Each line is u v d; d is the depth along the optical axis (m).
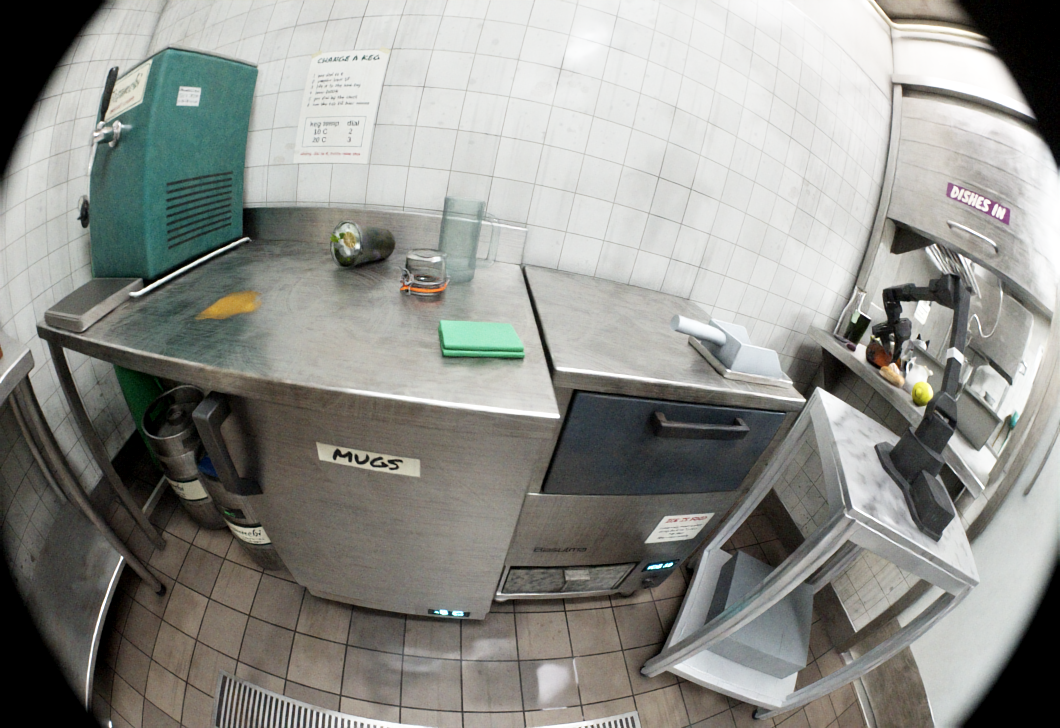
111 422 0.594
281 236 0.715
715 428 0.475
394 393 0.318
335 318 0.421
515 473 0.411
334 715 0.439
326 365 0.330
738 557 0.818
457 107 0.645
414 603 0.606
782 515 1.202
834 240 0.869
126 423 0.683
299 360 0.325
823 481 1.033
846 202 0.795
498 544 0.492
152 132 0.240
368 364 0.349
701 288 0.934
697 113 0.676
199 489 0.652
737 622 0.480
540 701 0.607
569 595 0.796
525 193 0.769
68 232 0.272
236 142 0.502
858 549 0.643
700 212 0.818
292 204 0.698
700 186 0.781
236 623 0.527
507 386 0.370
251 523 0.603
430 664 0.647
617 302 0.733
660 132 0.705
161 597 0.437
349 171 0.686
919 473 0.347
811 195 0.789
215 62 0.297
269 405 0.330
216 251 0.551
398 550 0.487
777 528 1.208
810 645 0.703
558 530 0.616
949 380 0.328
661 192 0.787
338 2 0.430
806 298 0.979
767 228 0.846
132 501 0.469
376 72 0.565
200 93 0.310
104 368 0.560
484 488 0.420
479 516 0.450
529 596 0.776
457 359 0.396
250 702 0.357
